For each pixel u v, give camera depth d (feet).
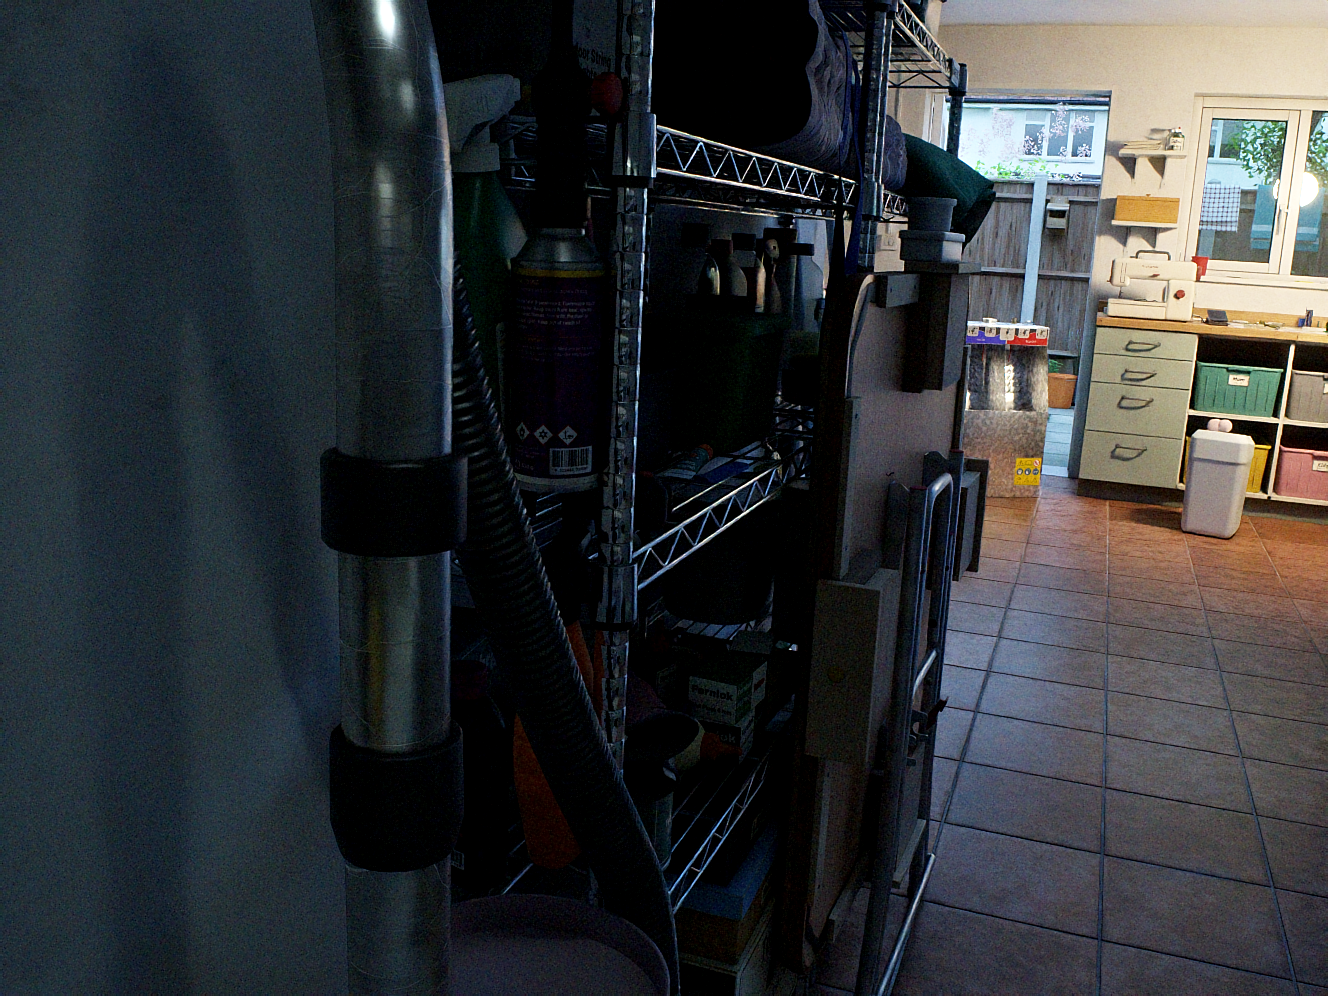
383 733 1.063
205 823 2.194
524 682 2.171
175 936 2.146
